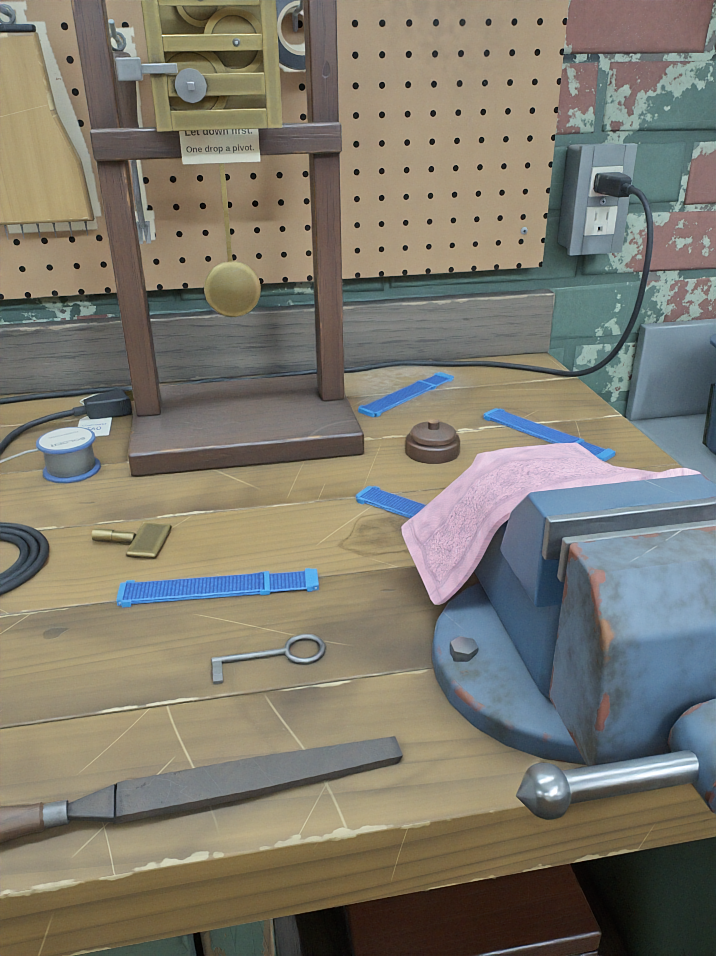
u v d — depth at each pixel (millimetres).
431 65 755
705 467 887
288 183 782
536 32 759
